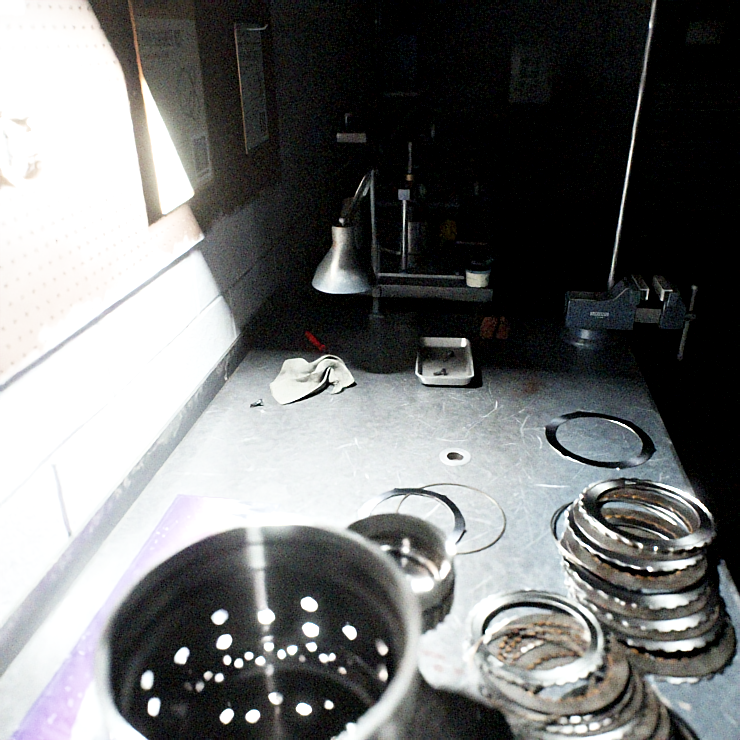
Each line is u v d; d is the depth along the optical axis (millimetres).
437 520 1241
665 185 5262
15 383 954
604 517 1230
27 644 998
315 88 2511
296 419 1577
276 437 1508
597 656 920
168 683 675
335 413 1599
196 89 1368
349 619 701
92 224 1070
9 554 964
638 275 1913
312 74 2450
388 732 496
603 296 1899
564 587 1087
